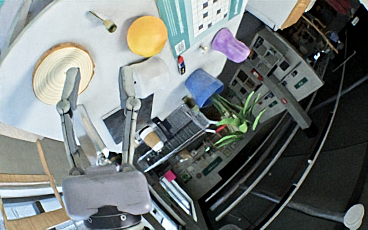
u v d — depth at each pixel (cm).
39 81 14.7
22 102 14.3
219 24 39.3
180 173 735.2
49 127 23.1
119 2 16.5
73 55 17.0
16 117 14.4
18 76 11.5
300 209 156.3
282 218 221.6
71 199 5.9
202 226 336.1
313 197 190.8
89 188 6.7
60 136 27.7
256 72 429.2
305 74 305.9
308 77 301.9
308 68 285.9
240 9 38.8
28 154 65.1
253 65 415.5
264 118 609.5
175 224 249.1
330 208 126.9
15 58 9.6
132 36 19.7
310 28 512.7
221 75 402.8
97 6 14.6
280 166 429.5
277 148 572.2
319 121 388.6
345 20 438.0
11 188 34.2
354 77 269.5
